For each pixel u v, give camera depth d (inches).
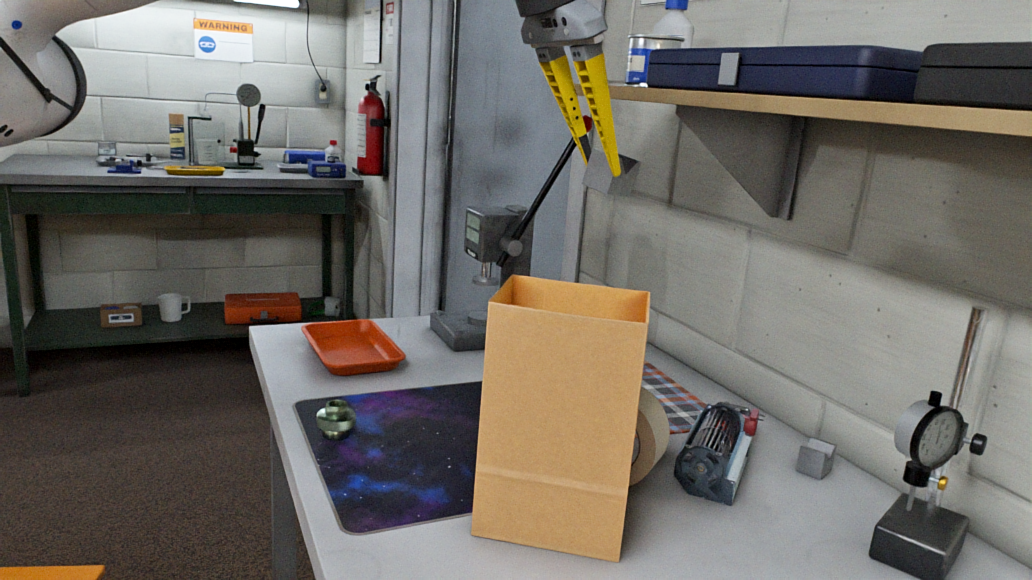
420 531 30.40
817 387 41.35
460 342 50.66
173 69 135.84
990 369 32.60
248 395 124.86
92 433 108.46
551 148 126.37
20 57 23.63
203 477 99.21
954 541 29.76
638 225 56.68
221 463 103.02
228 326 133.77
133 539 85.36
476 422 40.44
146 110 135.86
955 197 33.55
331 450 36.28
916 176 35.29
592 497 28.82
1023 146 30.76
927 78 24.51
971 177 32.83
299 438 37.29
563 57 27.06
